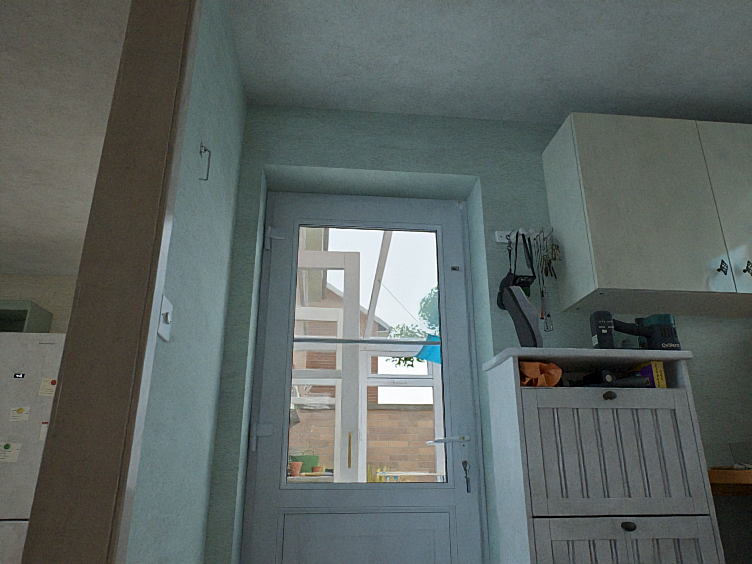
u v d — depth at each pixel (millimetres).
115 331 1007
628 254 1864
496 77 2105
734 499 1914
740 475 1645
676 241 1903
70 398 960
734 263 1899
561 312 2084
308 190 2363
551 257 2160
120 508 916
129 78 1195
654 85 2152
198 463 1554
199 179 1423
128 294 1033
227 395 1845
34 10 1794
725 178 2020
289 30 1878
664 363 1781
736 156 2060
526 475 1548
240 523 1856
